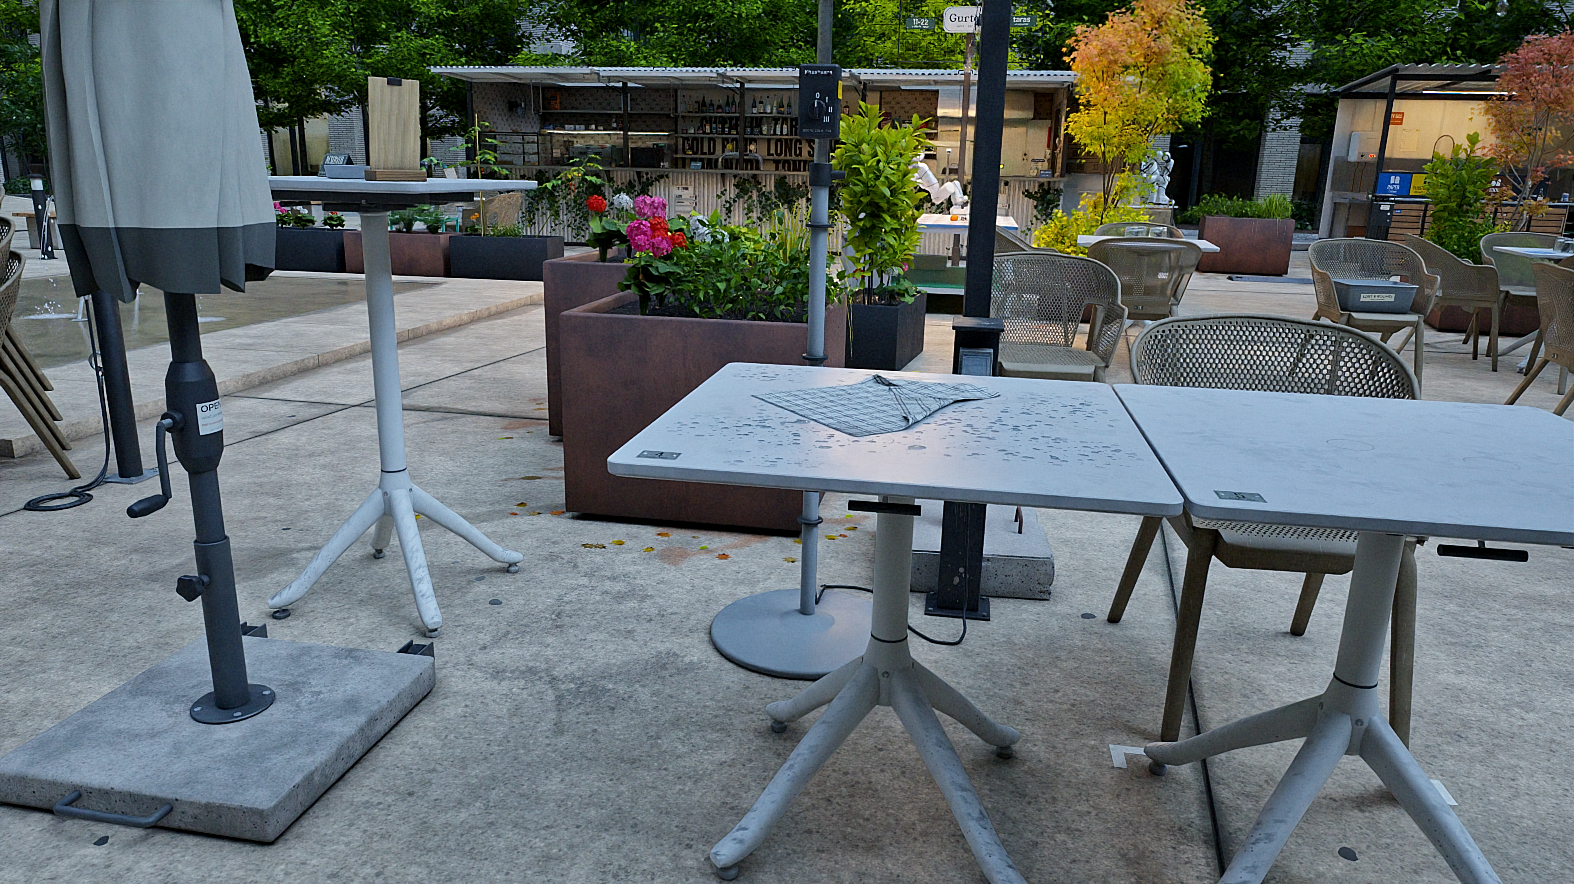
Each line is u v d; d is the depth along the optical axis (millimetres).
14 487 3499
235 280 1708
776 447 1447
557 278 4037
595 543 3110
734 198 13827
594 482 3253
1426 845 1777
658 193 13972
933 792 1900
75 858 1663
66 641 2404
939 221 8463
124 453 3582
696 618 2610
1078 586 2869
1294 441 1547
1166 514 1247
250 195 1747
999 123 2652
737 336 3049
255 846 1705
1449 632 2627
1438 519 1202
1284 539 1986
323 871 1649
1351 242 5806
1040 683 2317
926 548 2785
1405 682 2007
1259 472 1379
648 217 4358
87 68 1558
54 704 2127
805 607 2497
